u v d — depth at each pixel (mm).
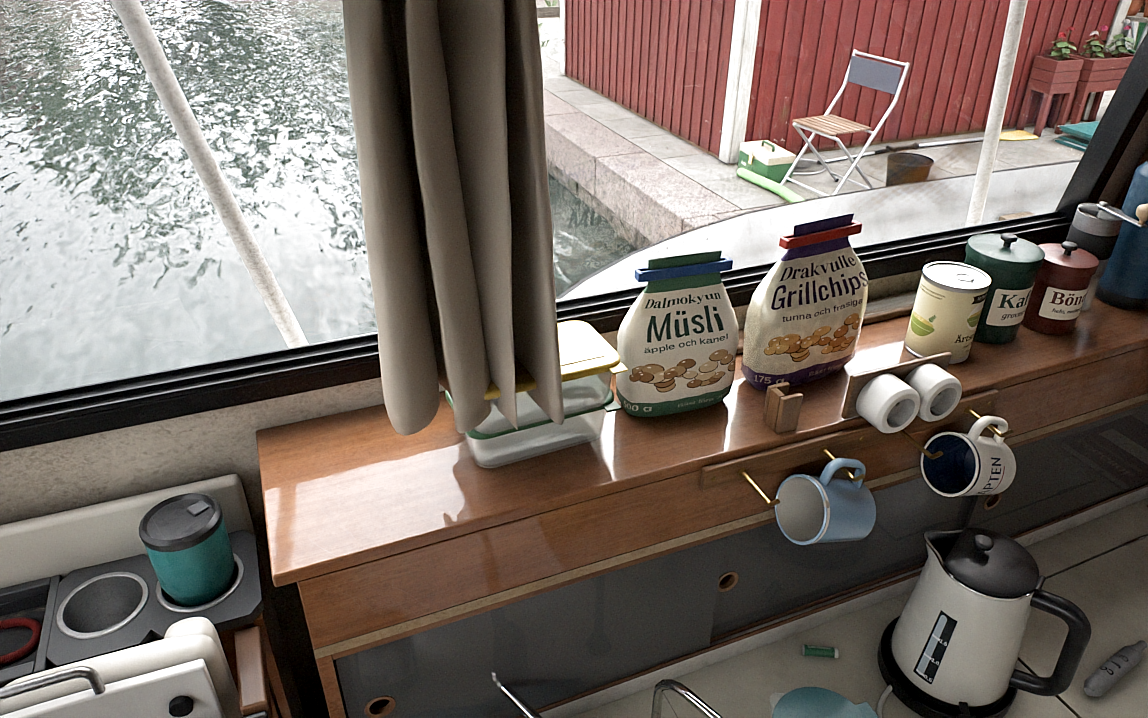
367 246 701
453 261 681
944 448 1050
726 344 931
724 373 948
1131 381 1178
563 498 833
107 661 729
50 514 861
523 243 734
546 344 740
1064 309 1119
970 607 950
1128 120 1189
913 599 1042
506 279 694
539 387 789
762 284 951
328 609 781
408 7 568
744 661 1105
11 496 855
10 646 835
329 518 802
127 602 901
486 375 776
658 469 872
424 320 744
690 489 905
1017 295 1076
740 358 1078
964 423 1053
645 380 919
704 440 918
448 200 657
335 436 919
